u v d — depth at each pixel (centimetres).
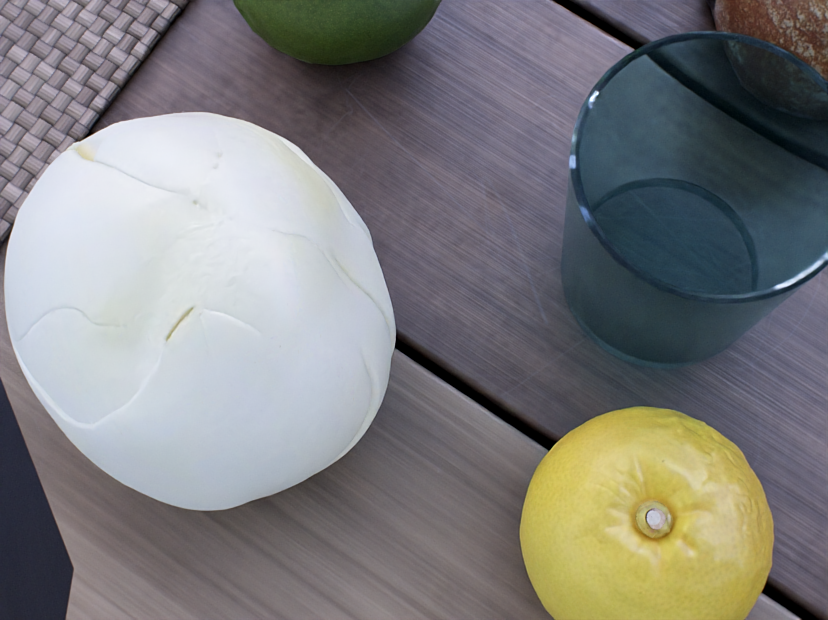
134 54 45.1
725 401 41.8
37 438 41.7
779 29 41.4
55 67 45.0
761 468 41.2
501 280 43.0
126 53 45.2
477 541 40.6
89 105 44.6
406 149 44.4
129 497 41.1
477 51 45.5
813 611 40.0
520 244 43.4
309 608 40.1
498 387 42.0
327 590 40.2
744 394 41.8
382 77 45.2
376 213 43.8
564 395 41.9
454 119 44.7
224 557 40.6
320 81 45.2
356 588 40.2
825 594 40.0
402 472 41.3
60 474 41.4
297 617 40.0
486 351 42.4
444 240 43.5
